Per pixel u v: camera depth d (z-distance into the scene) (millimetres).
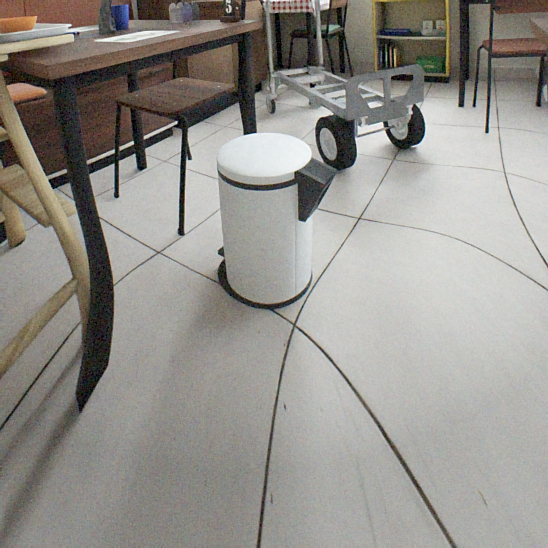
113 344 823
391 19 3193
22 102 1427
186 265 1037
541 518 712
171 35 1033
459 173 1415
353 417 712
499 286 924
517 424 761
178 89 1531
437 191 1314
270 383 733
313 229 1203
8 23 847
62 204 879
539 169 1386
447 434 726
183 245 1148
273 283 845
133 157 1882
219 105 2525
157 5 2283
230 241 887
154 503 686
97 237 764
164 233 1220
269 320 820
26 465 759
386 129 1738
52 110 1528
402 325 813
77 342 848
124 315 867
